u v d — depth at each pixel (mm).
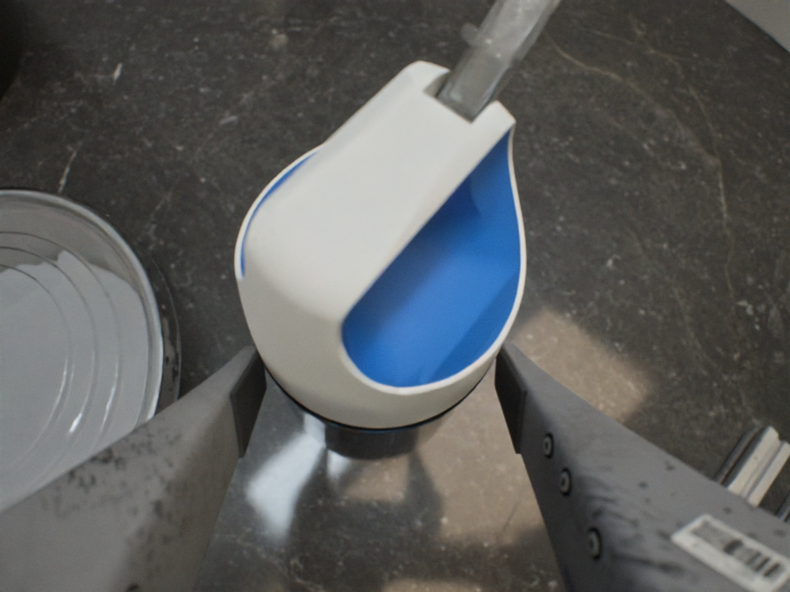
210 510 93
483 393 285
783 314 316
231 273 298
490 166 95
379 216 77
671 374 297
